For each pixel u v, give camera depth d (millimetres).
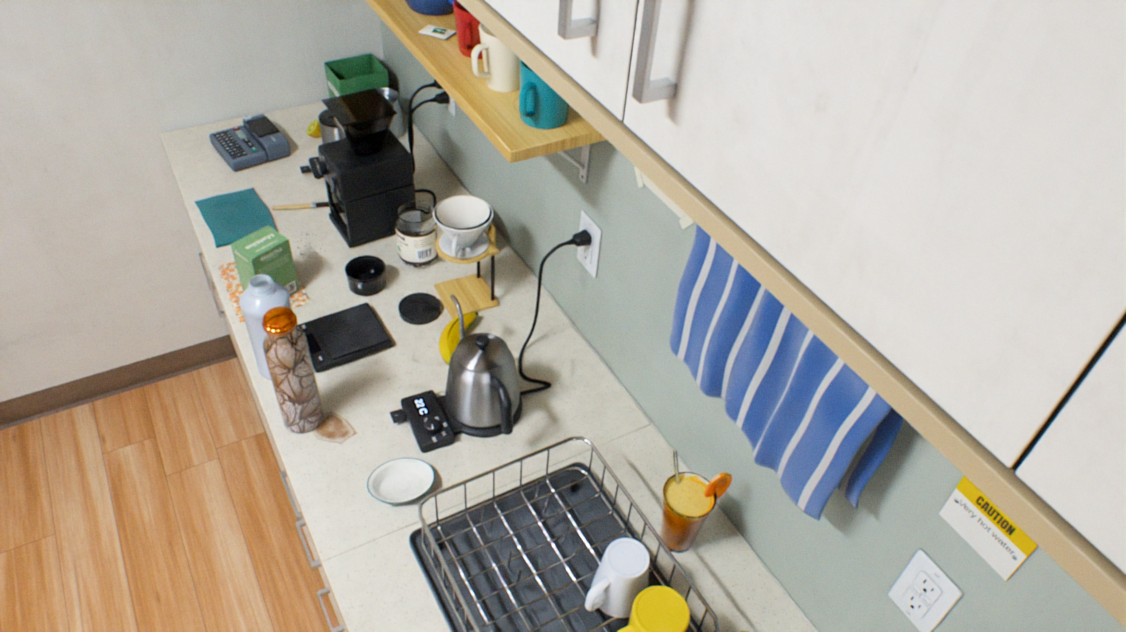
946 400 440
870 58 416
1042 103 344
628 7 589
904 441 966
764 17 473
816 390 974
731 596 1285
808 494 1041
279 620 2084
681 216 1237
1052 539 398
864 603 1128
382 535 1319
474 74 1328
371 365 1587
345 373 1567
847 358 490
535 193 1684
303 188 1995
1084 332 358
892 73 407
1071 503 390
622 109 639
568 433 1500
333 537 1310
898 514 1013
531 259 1810
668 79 570
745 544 1356
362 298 1724
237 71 2139
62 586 2103
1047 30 332
